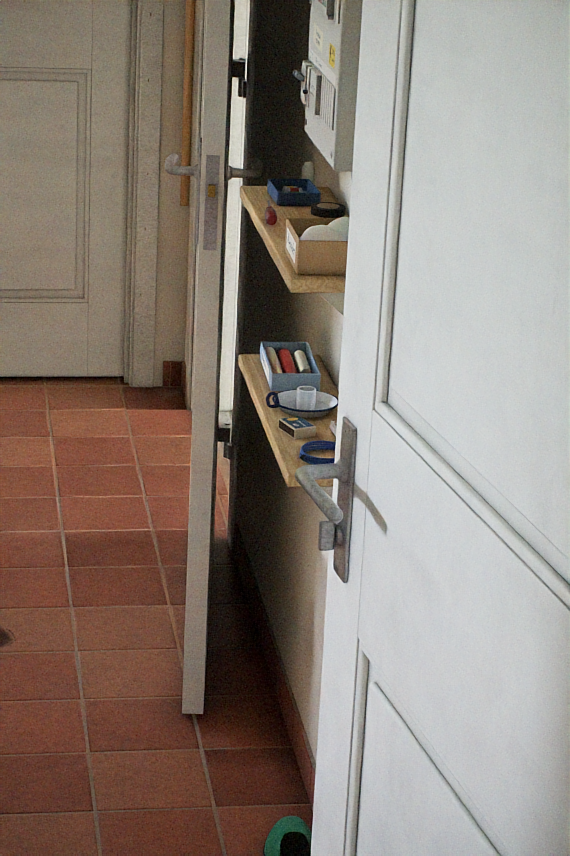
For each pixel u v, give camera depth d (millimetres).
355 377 2138
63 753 3652
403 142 1988
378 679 2157
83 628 4135
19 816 3440
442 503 1912
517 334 1729
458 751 1907
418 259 1949
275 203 3215
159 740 3711
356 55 2854
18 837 3377
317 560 3481
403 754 2068
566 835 1678
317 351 3470
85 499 4790
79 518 4679
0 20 5245
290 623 3776
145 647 4067
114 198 5452
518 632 1752
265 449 4079
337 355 3283
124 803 3496
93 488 4858
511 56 1710
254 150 4211
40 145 5377
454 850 1942
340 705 2250
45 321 5542
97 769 3601
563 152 1620
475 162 1798
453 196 1853
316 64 3038
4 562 4425
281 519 3877
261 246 4119
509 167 1726
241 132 5174
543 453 1689
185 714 3809
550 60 1635
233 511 4516
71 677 3929
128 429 5257
